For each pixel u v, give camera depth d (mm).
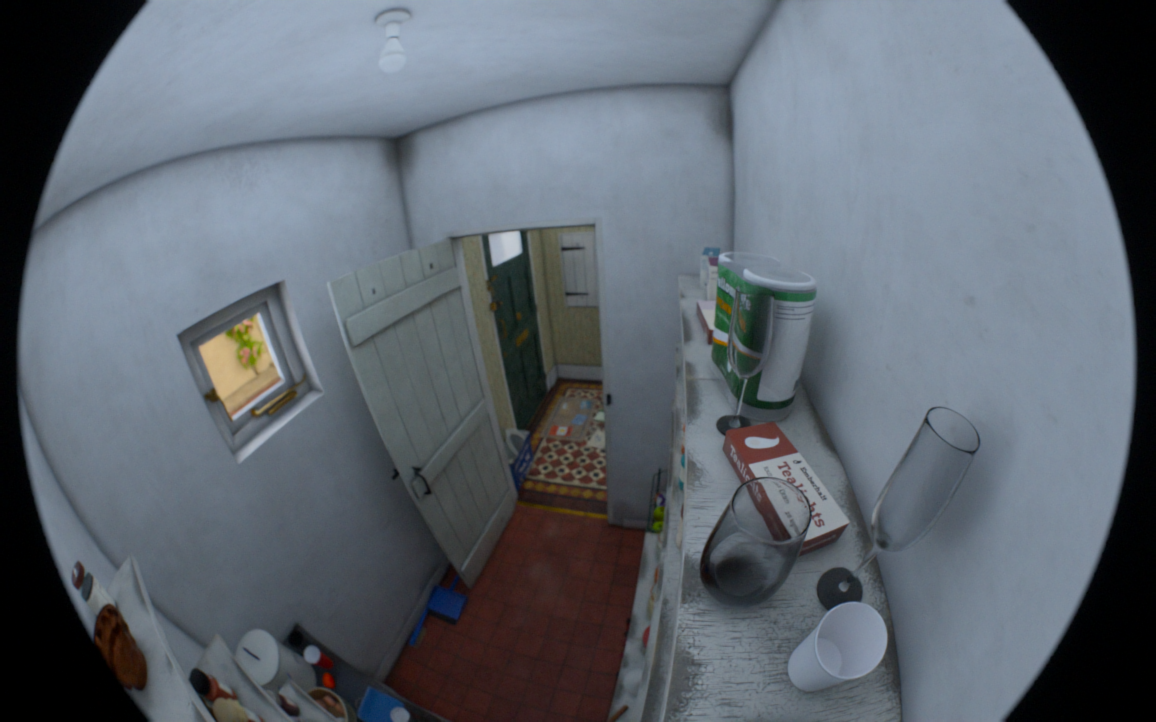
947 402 184
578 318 3848
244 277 795
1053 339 57
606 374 1754
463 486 1835
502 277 2766
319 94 600
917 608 145
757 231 909
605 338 1663
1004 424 107
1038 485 56
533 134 1287
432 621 1636
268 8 165
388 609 1420
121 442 312
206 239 612
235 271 754
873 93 220
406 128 1284
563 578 1952
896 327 278
